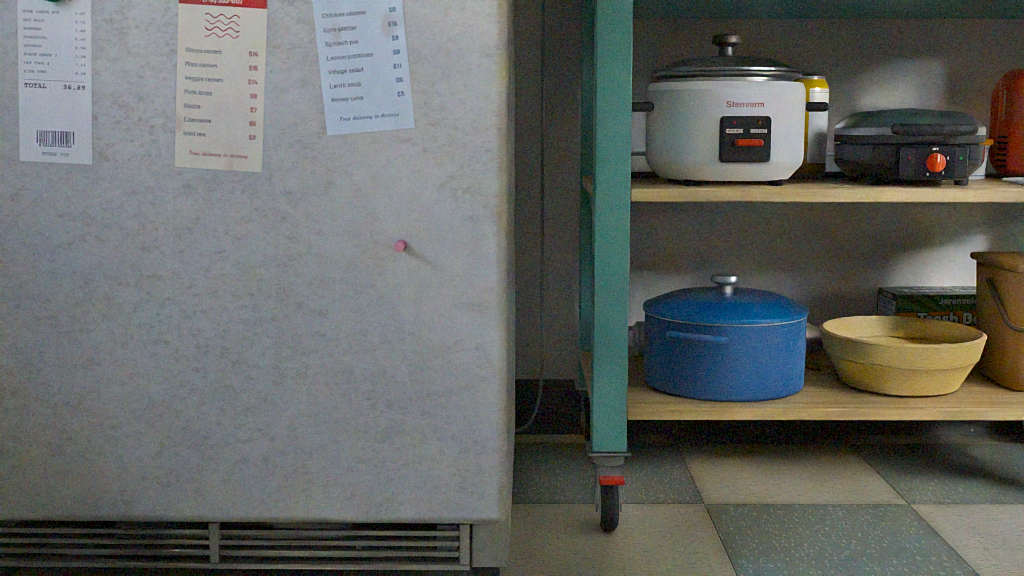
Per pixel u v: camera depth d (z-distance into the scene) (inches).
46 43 44.91
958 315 68.36
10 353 47.00
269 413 47.22
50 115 45.37
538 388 76.56
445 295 46.30
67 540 50.84
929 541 57.04
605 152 55.76
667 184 59.85
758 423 76.70
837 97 73.25
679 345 59.49
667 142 58.26
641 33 72.81
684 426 76.80
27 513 48.13
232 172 45.64
